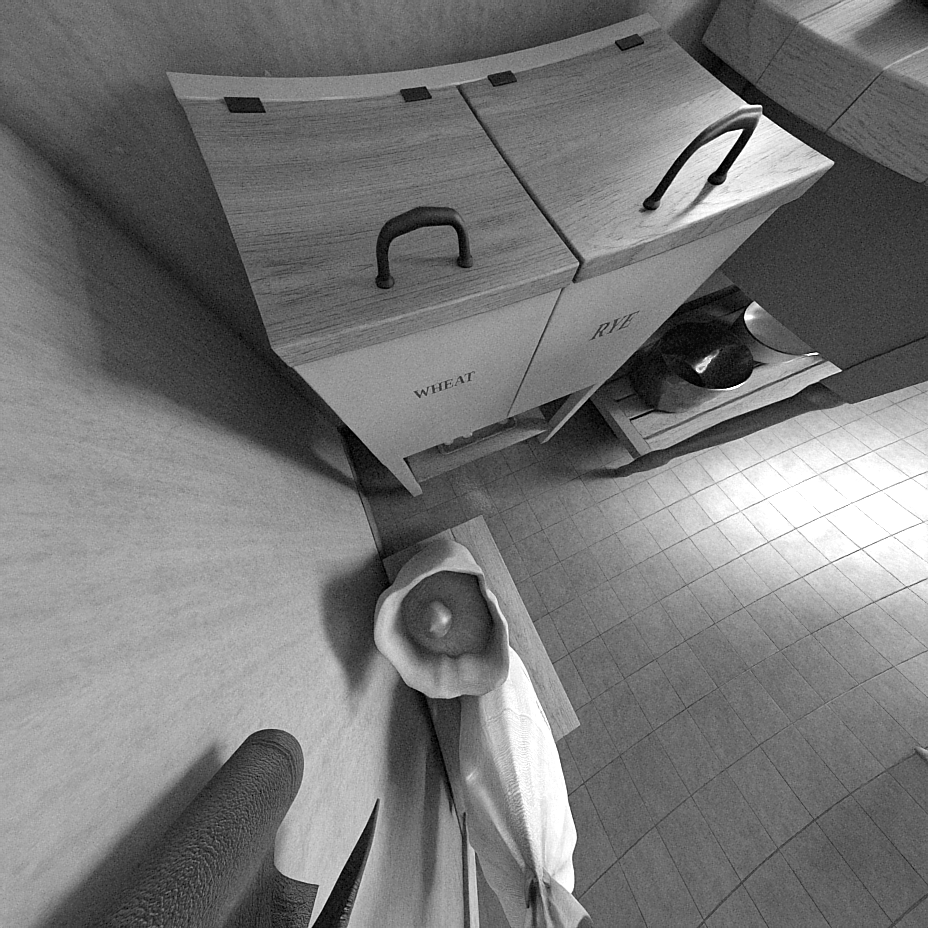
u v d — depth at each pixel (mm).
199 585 259
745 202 305
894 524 1045
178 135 350
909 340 429
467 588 484
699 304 1374
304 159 291
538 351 401
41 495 197
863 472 1112
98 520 214
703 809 746
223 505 323
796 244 476
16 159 315
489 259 261
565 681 810
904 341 432
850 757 809
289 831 264
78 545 200
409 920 390
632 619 880
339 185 282
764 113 475
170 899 149
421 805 508
